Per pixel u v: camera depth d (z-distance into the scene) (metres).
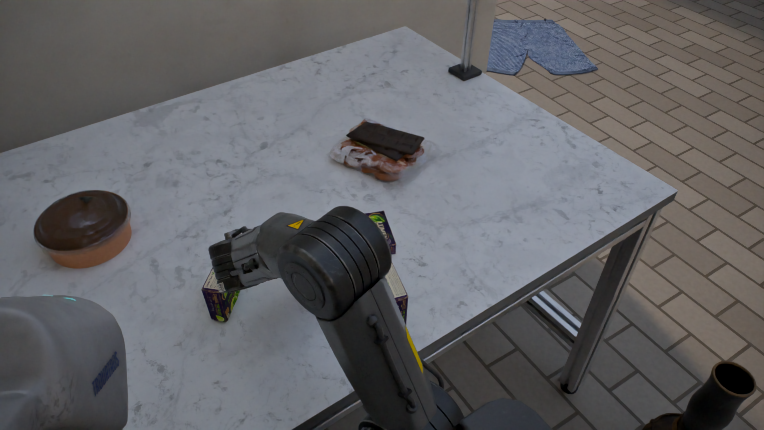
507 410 0.355
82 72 1.495
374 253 0.568
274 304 0.923
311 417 0.784
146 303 0.923
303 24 1.760
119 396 0.212
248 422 0.777
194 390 0.811
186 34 1.584
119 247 0.996
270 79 1.436
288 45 1.774
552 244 1.024
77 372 0.179
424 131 1.276
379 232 0.575
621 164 1.194
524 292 0.970
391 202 1.103
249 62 1.737
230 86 1.410
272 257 0.604
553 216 1.078
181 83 1.659
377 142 1.152
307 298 0.575
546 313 1.546
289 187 1.134
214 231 1.043
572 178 1.160
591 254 1.085
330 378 0.826
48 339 0.172
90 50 1.475
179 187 1.132
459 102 1.364
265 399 0.802
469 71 1.447
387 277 0.870
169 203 1.097
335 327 0.577
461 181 1.151
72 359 0.178
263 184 1.140
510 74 2.905
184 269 0.976
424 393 0.632
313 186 1.136
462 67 1.450
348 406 0.856
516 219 1.071
